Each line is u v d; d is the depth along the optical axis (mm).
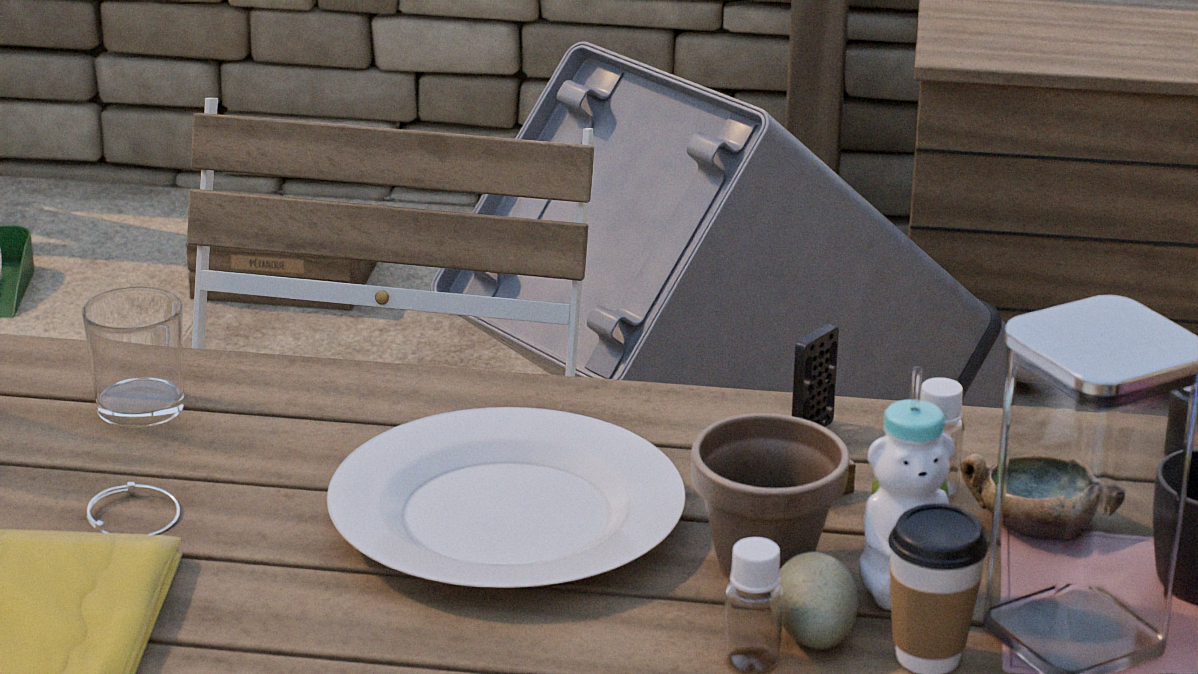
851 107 4058
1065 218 3401
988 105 3344
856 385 2982
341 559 1749
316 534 1781
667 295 2692
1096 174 3365
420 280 3952
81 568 1689
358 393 1987
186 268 3985
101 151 4317
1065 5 3562
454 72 4138
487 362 3682
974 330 3115
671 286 2693
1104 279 3433
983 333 3132
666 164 2805
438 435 1876
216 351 2054
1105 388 1500
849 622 1625
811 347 1892
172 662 1626
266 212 2325
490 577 1685
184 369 2023
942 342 3076
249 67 4188
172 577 1716
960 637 1606
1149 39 3426
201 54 4183
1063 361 1524
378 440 1862
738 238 2733
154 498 1826
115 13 4173
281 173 2318
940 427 1639
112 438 1912
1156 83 3275
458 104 4159
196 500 1824
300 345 3729
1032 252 3431
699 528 1794
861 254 2898
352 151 2303
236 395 1981
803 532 1686
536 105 2929
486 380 2010
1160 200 3369
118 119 4266
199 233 2340
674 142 2811
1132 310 1593
